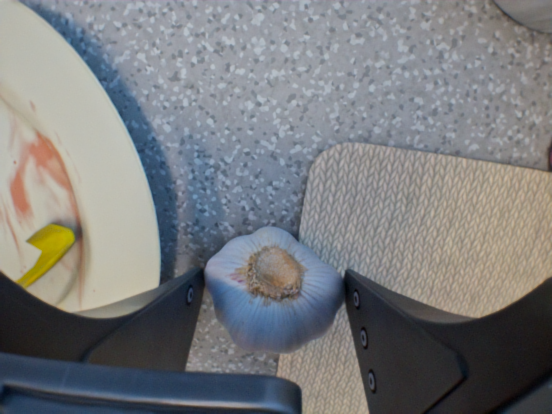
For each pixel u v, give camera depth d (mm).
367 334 116
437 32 139
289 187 164
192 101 155
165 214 173
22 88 138
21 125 157
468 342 58
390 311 95
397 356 89
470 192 155
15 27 127
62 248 153
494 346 51
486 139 151
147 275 158
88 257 167
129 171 142
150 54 149
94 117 137
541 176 150
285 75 149
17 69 135
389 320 95
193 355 201
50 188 166
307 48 145
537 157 152
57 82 134
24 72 135
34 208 170
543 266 164
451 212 159
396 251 167
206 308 189
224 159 162
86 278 171
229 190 167
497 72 142
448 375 63
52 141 148
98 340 66
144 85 154
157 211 173
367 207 161
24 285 163
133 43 148
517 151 152
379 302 104
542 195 153
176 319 113
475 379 55
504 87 143
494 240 162
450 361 62
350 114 152
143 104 156
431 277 170
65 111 138
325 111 152
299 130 156
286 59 147
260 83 150
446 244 164
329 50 144
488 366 52
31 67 133
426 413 73
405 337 84
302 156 159
